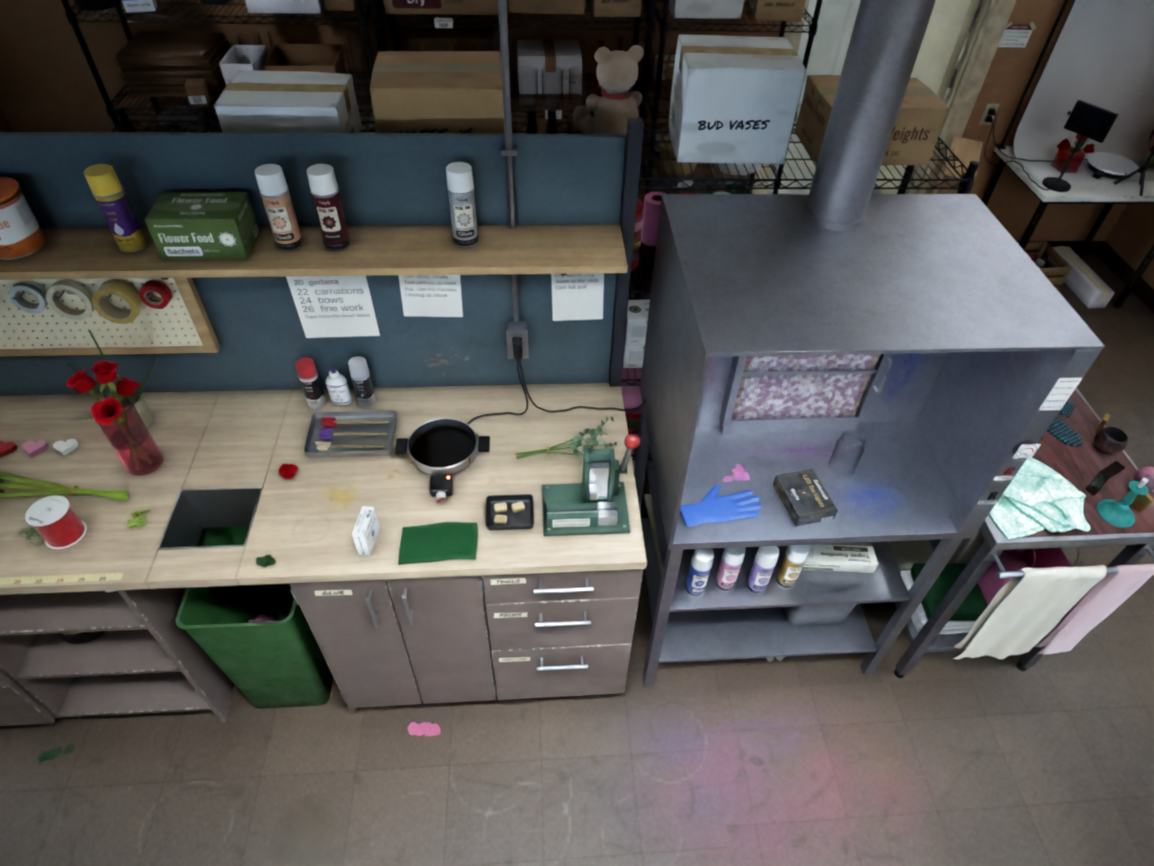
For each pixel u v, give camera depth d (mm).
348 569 1906
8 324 2070
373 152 1819
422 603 2059
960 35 3918
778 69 1883
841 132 1740
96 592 2150
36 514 1864
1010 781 2506
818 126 2046
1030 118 4048
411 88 1833
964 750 2572
